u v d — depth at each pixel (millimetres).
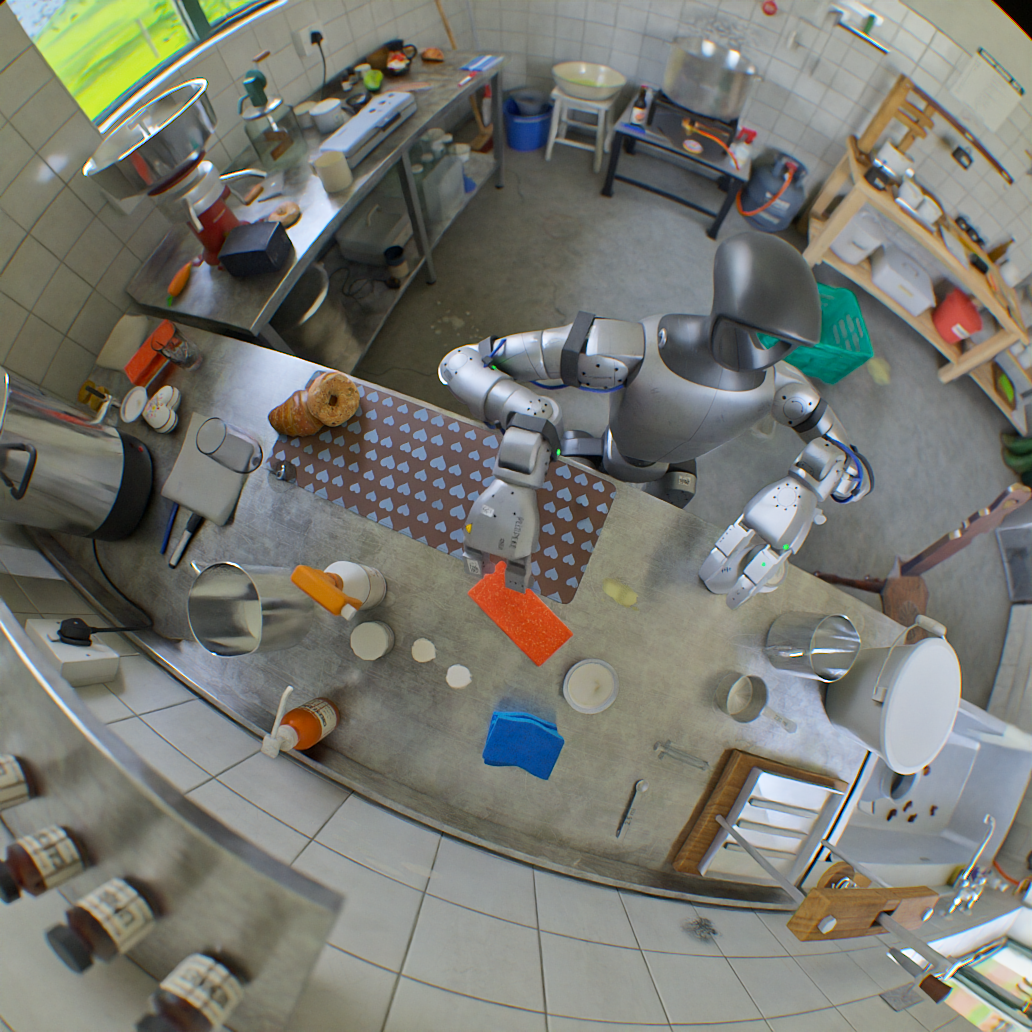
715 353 420
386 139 974
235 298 897
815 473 450
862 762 622
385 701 668
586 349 517
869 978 270
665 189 1850
